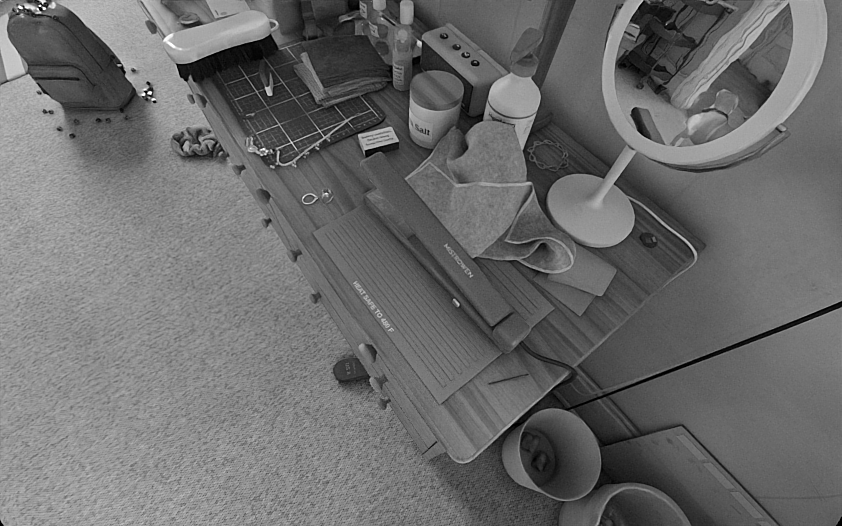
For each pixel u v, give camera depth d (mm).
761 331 561
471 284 431
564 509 1023
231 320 1297
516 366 438
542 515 1044
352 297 474
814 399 544
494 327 439
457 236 492
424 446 834
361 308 467
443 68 640
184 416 1136
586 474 919
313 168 580
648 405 874
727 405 684
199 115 1810
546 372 436
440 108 538
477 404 415
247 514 1018
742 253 528
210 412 1145
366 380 1214
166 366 1209
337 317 989
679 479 878
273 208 912
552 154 616
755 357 591
